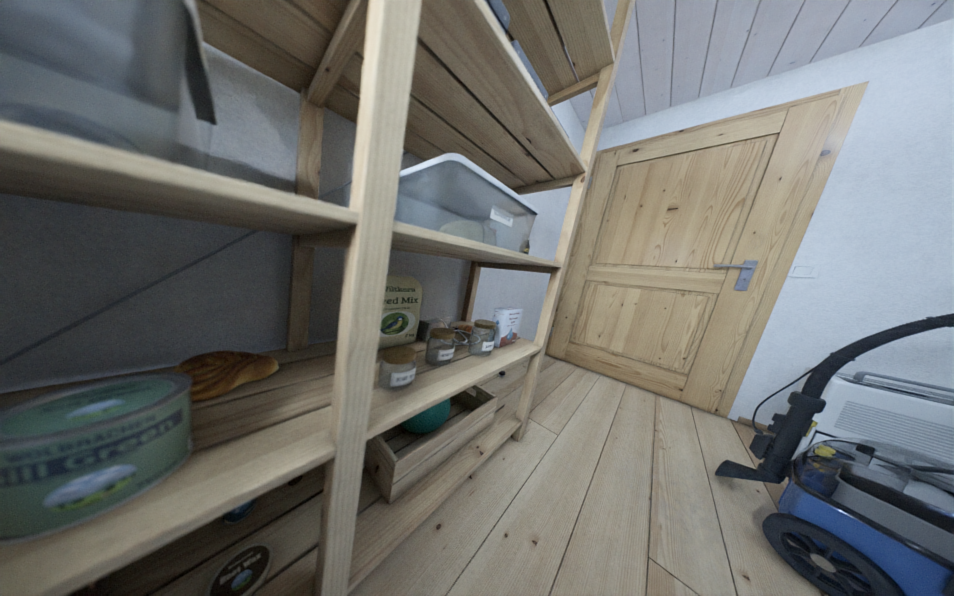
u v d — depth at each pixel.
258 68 0.406
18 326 0.322
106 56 0.243
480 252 0.446
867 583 0.453
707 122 1.176
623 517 0.593
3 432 0.167
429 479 0.552
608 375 1.461
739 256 1.087
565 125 1.350
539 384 1.272
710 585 0.473
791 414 0.639
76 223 0.334
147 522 0.188
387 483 0.488
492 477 0.669
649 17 0.867
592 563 0.489
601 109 0.641
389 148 0.237
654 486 0.695
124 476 0.196
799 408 0.624
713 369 1.142
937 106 0.796
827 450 0.599
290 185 0.500
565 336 1.653
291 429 0.302
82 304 0.354
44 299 0.331
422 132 0.551
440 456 0.582
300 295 0.520
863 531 0.457
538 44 0.593
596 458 0.782
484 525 0.541
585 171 0.664
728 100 1.135
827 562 0.477
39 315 0.331
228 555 0.381
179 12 0.188
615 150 1.459
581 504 0.616
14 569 0.155
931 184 0.802
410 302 0.624
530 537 0.526
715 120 1.156
